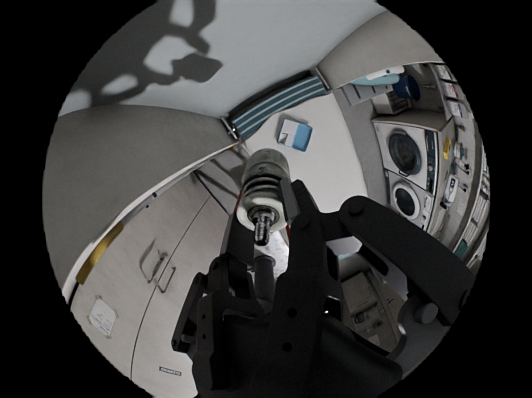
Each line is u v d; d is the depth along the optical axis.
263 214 0.083
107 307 0.138
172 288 0.514
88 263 0.052
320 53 0.203
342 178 0.479
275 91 0.435
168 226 0.712
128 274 0.336
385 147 1.097
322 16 0.053
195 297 0.058
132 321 0.207
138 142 0.082
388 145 0.993
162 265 0.541
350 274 2.408
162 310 0.381
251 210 0.087
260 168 0.096
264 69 0.214
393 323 1.084
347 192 0.507
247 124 0.391
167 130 0.130
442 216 0.627
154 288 0.422
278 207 0.082
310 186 0.492
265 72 0.232
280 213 0.087
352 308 1.774
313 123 0.390
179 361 0.223
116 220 0.052
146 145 0.091
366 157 1.286
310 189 0.497
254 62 0.166
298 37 0.115
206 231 1.024
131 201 0.063
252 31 0.078
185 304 0.057
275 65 0.213
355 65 0.174
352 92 0.327
